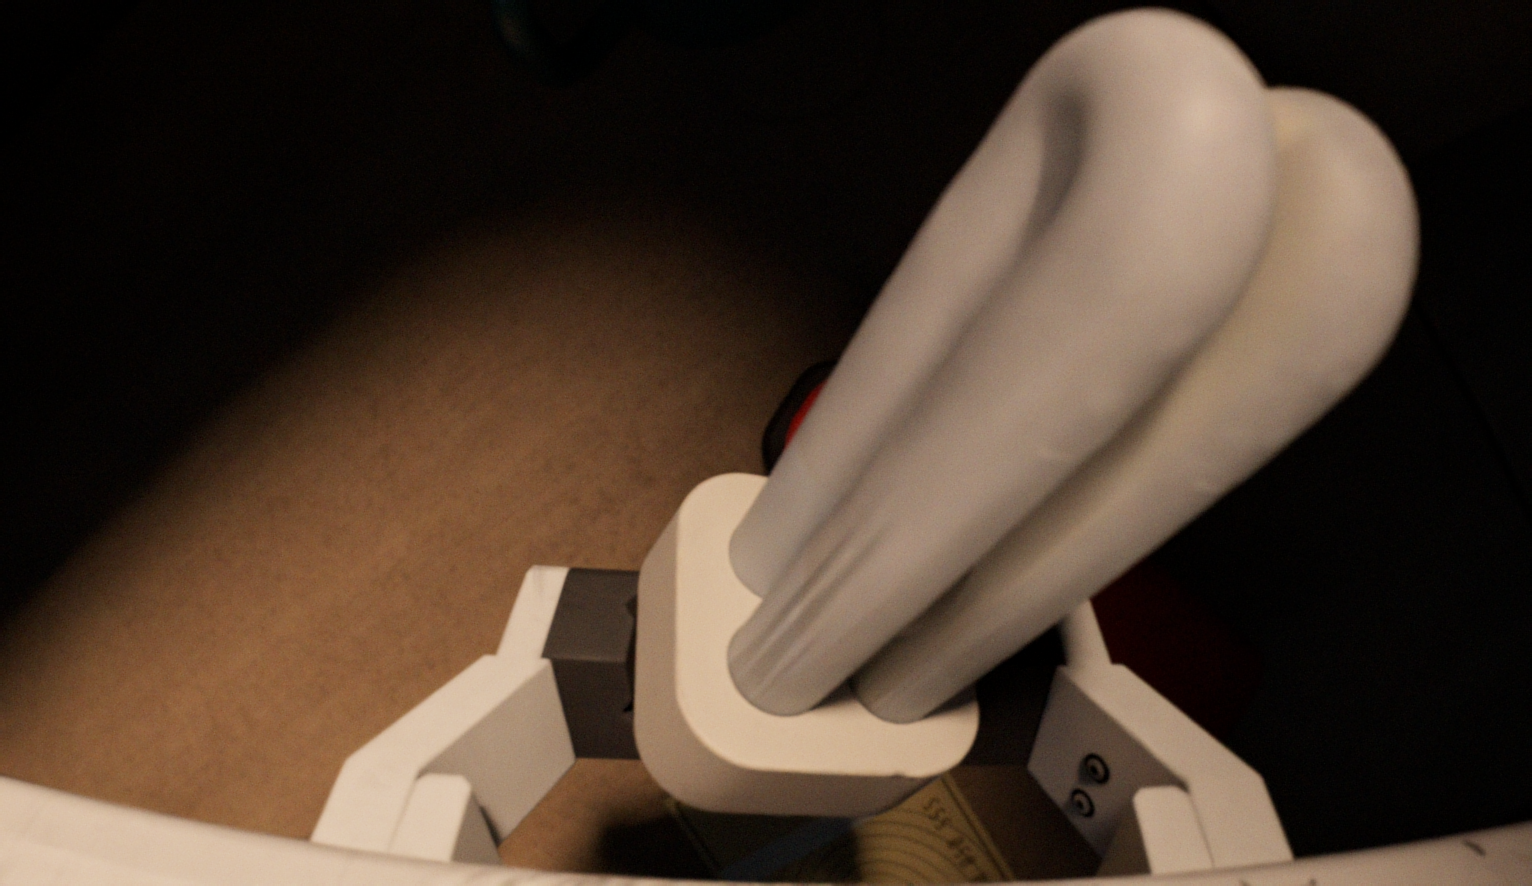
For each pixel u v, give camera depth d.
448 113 0.261
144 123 0.268
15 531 0.269
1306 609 0.246
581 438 0.258
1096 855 0.249
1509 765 0.241
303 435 0.263
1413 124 0.204
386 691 0.261
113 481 0.267
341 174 0.263
